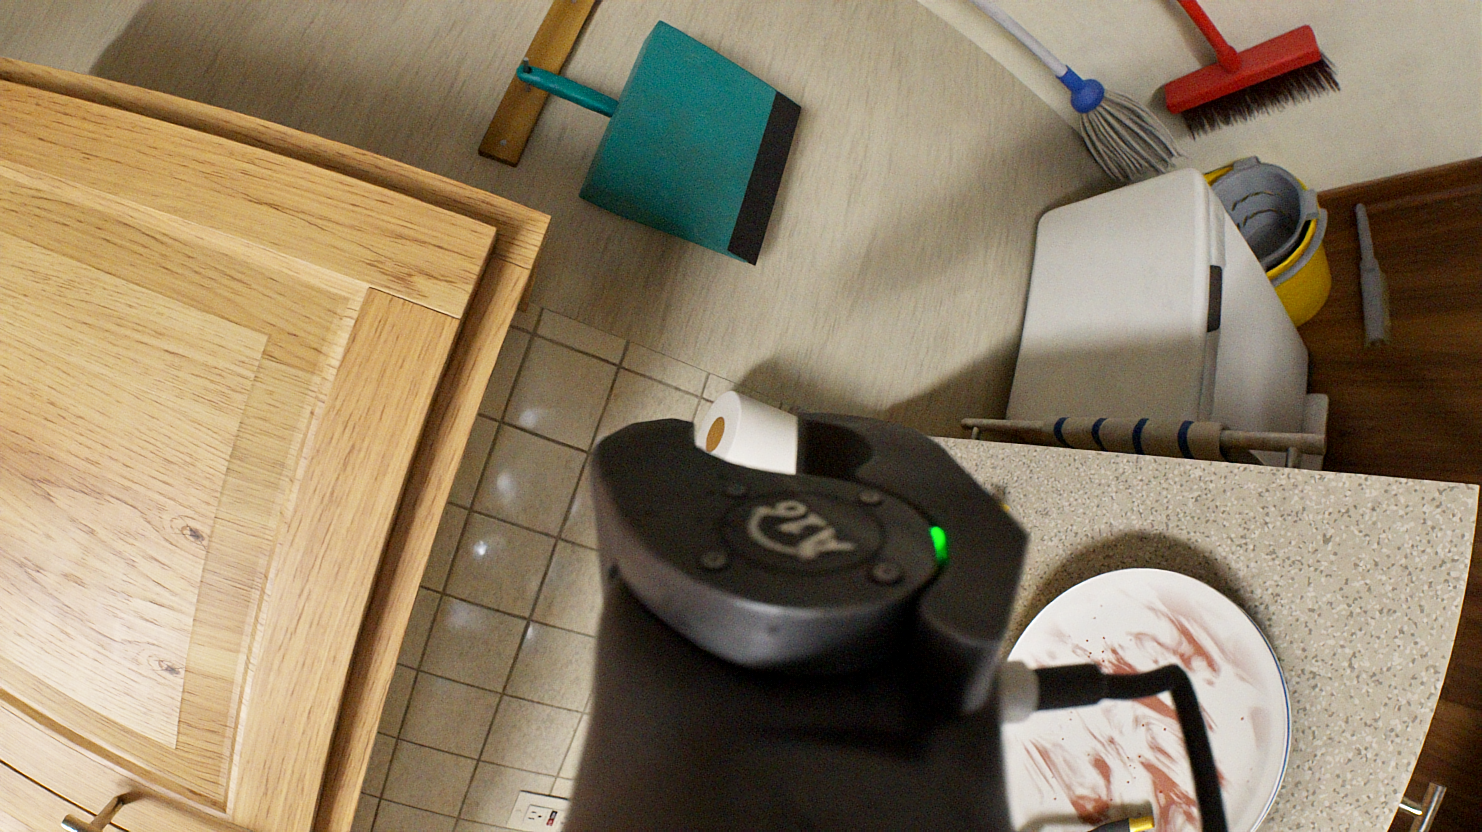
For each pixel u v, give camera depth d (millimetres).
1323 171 471
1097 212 608
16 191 235
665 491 96
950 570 62
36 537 240
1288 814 116
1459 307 271
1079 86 652
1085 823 216
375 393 282
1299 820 109
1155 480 279
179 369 260
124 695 251
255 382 270
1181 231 465
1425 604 89
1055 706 66
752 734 54
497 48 602
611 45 629
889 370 709
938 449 102
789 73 677
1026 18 643
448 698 606
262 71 547
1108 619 267
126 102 261
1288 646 156
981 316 744
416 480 305
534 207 616
